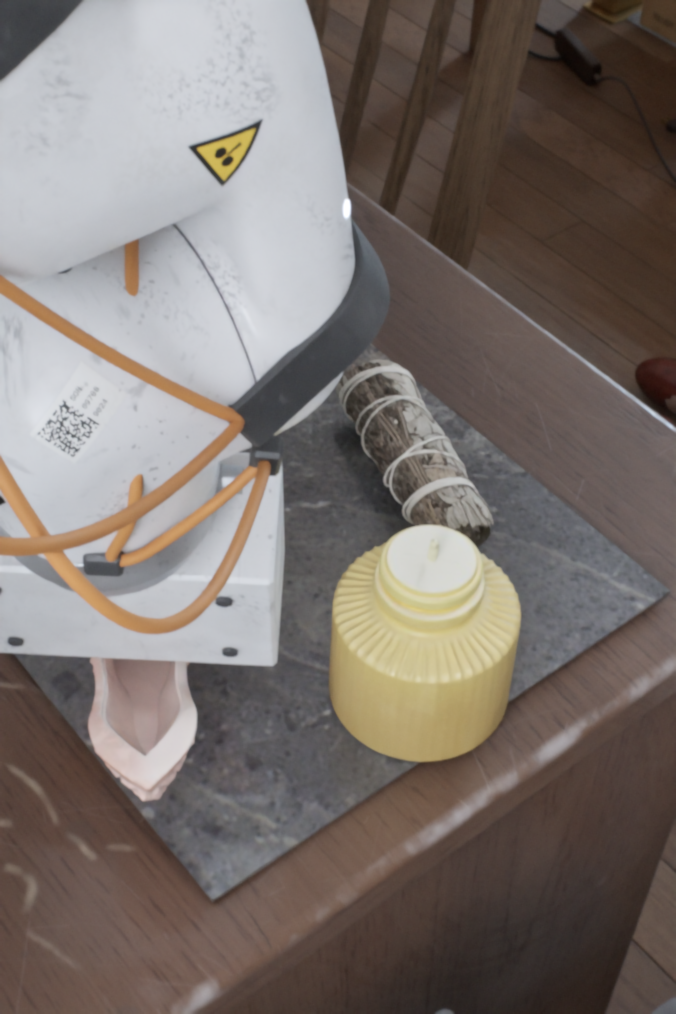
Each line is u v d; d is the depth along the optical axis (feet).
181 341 1.358
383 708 1.973
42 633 1.817
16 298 1.188
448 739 2.008
